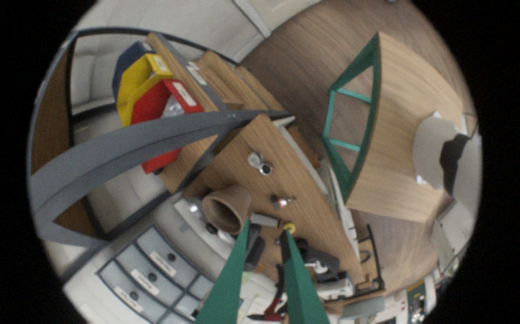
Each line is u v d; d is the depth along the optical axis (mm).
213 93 269
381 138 182
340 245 307
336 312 659
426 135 100
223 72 568
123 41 187
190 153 327
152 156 131
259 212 368
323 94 874
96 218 191
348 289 270
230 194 291
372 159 205
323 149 1049
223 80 587
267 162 287
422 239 672
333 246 318
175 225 435
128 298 91
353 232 558
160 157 272
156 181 463
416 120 121
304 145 886
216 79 538
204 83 262
